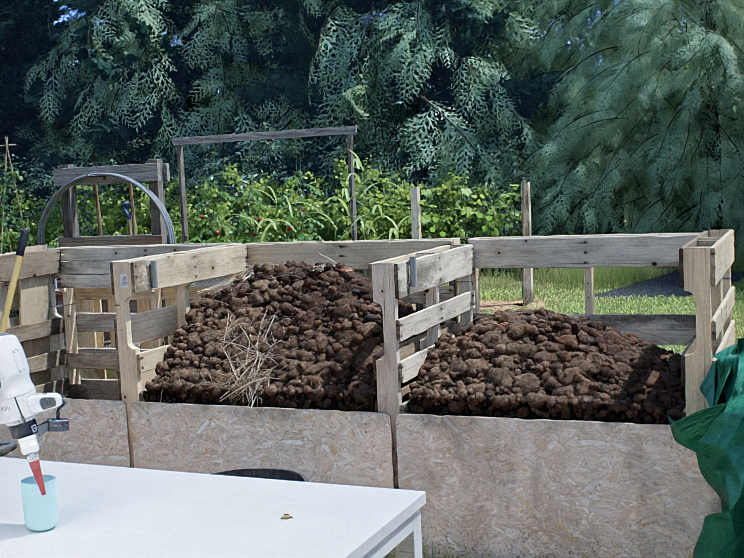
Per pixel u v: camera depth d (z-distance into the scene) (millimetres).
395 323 4171
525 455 4010
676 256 4731
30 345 5821
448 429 4116
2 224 13936
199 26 21472
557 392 4037
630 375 4071
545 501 4000
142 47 20477
